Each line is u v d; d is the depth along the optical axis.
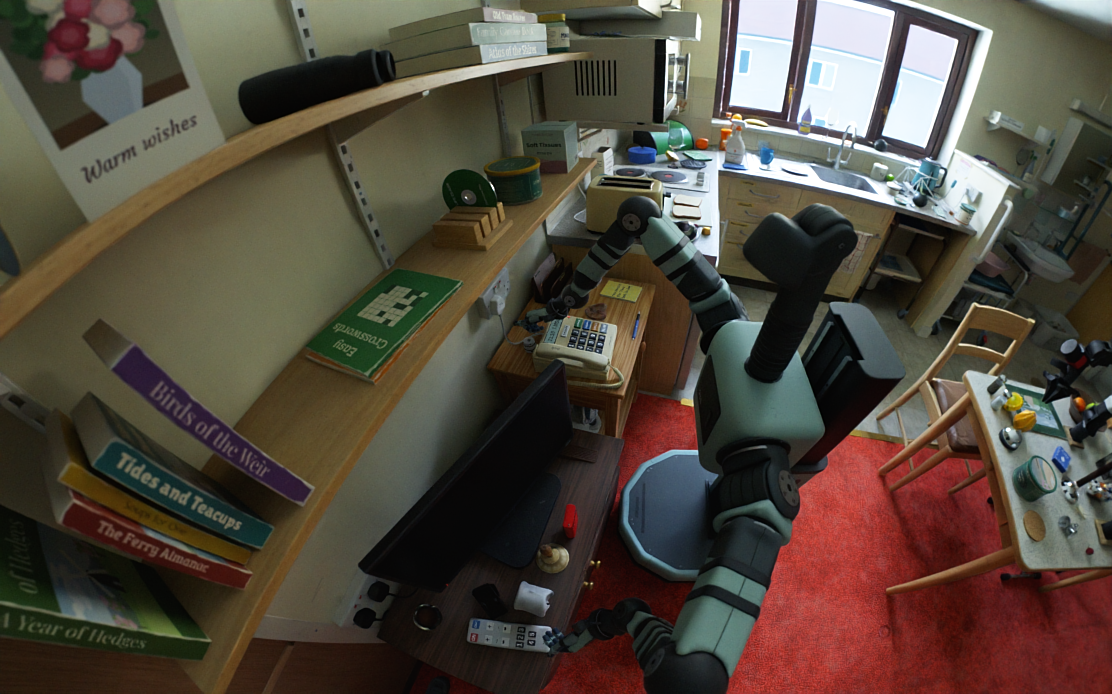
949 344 1.122
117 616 0.123
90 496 0.124
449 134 0.679
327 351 0.449
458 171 0.609
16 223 0.106
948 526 1.140
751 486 0.468
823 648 0.929
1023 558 0.469
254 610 0.226
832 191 1.659
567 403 0.874
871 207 1.638
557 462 1.032
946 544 1.086
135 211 0.124
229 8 0.207
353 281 0.556
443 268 0.599
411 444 0.801
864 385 0.462
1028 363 1.719
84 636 0.088
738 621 0.316
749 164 1.883
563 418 0.893
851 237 0.346
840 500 1.344
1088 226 1.163
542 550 0.717
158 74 0.119
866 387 0.461
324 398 0.410
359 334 0.469
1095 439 0.604
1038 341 1.792
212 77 0.236
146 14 0.089
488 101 0.765
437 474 0.931
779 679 0.882
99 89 0.091
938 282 1.773
